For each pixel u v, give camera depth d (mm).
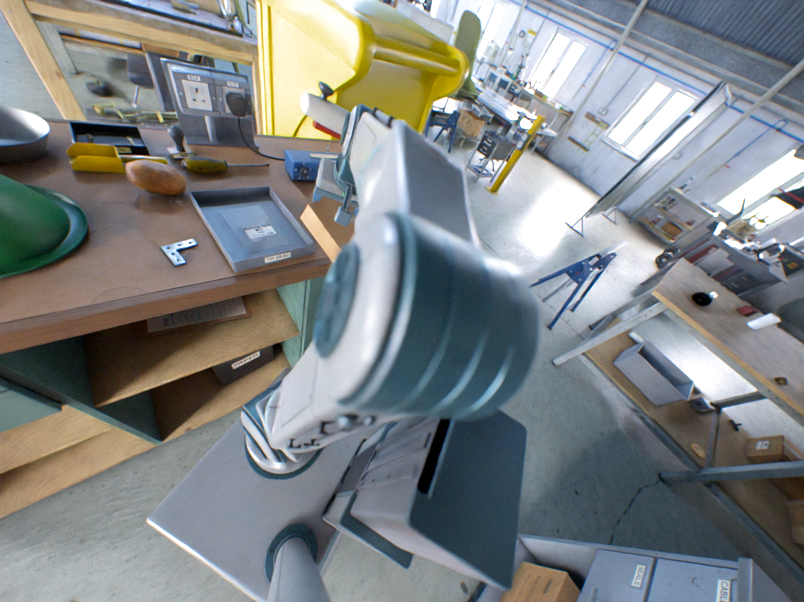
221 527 445
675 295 1513
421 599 1047
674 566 695
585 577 967
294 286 809
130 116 2164
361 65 957
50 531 855
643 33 4473
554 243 3547
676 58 4364
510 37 6037
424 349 89
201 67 674
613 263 3812
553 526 1376
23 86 2023
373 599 1003
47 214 443
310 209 524
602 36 5164
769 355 1441
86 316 411
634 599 686
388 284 87
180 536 424
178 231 558
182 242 540
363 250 105
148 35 1485
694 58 4161
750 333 1544
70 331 415
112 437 954
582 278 2038
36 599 776
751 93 4135
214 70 691
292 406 238
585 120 5748
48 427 712
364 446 552
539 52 5989
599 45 5233
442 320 90
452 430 235
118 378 694
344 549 1060
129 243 506
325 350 107
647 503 1641
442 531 188
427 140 172
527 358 112
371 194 179
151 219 554
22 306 391
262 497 484
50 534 852
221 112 730
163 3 1640
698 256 4101
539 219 3887
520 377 114
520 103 6592
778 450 1707
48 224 441
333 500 512
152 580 864
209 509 453
